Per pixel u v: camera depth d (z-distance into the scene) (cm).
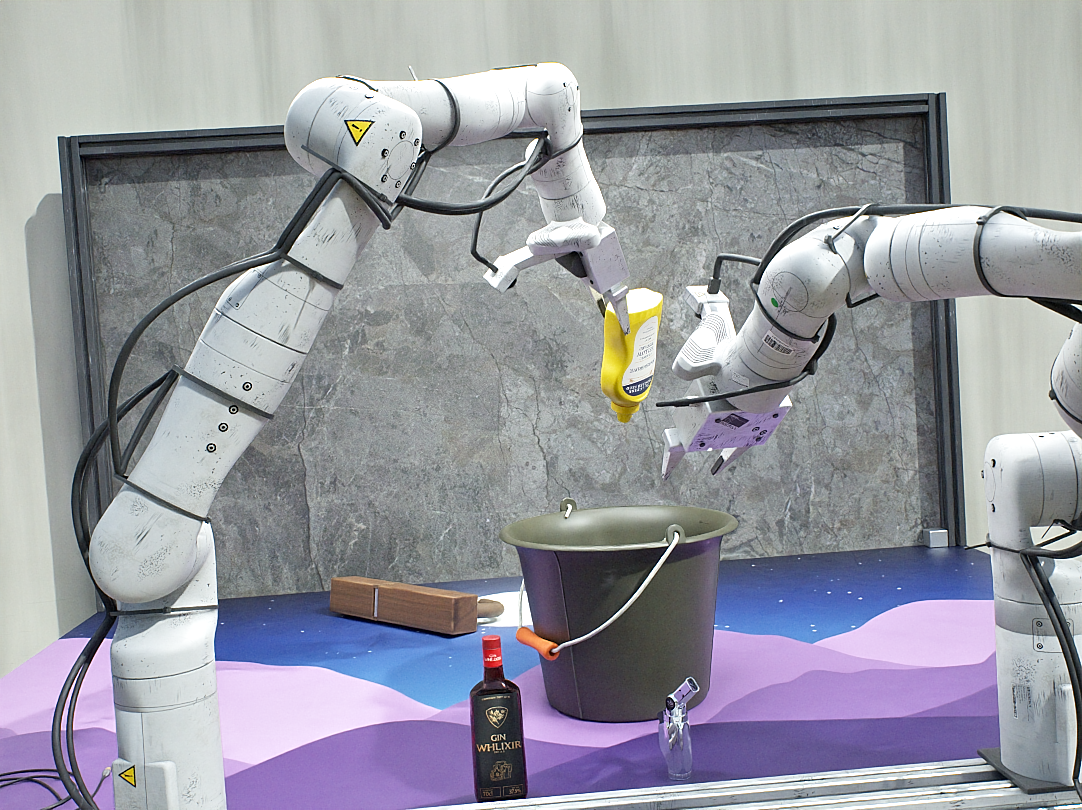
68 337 226.6
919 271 82.5
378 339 223.7
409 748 131.6
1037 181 238.6
